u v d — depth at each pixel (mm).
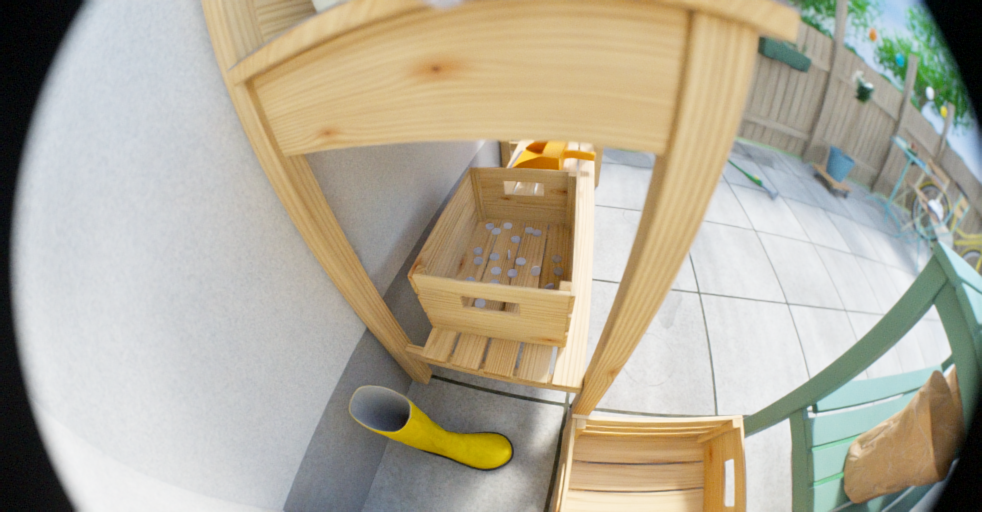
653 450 573
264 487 272
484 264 754
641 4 117
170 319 177
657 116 167
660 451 567
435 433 515
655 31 127
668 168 182
